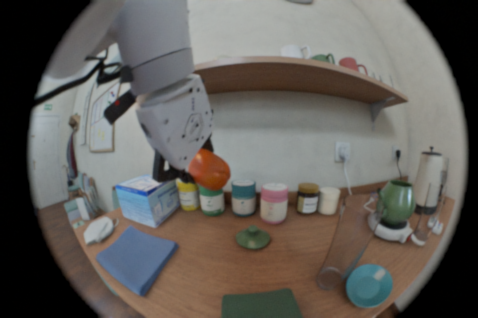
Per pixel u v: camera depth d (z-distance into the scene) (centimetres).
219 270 16.4
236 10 40.9
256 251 22.0
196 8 42.2
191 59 9.3
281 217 32.3
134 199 25.0
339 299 6.3
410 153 35.3
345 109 41.7
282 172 46.6
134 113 51.6
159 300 6.5
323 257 17.1
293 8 37.3
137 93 7.8
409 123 33.9
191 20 43.7
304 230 27.8
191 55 9.1
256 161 47.2
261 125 46.0
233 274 15.7
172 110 10.8
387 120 38.6
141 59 5.5
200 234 27.0
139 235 19.4
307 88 39.3
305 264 16.5
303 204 34.9
